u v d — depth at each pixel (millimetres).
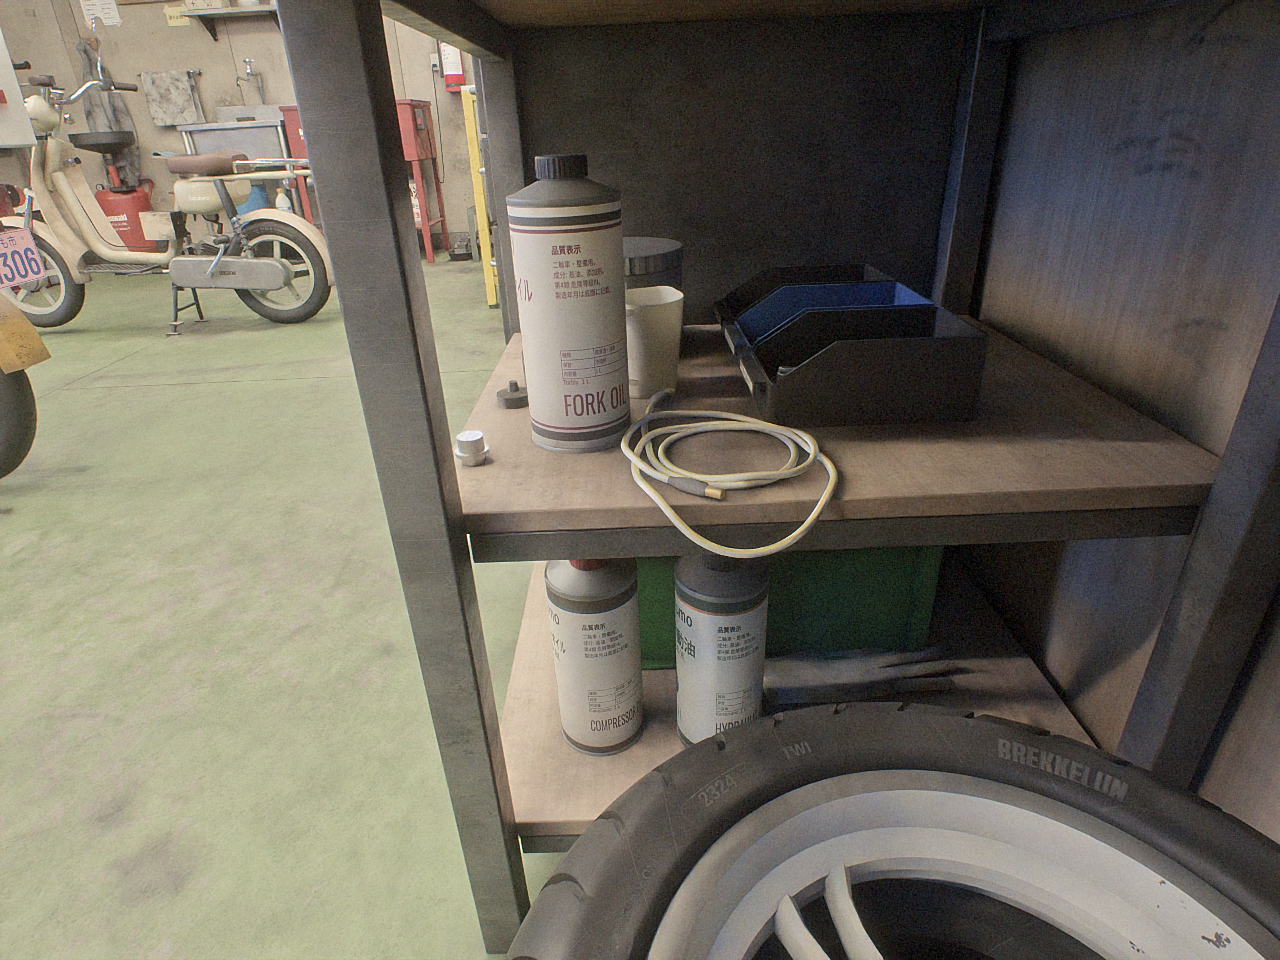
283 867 752
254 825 800
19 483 1661
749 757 375
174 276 2823
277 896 723
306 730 928
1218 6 526
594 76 836
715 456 563
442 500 447
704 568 631
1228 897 304
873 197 898
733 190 894
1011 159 832
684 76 837
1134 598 651
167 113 4301
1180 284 580
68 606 1201
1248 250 512
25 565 1327
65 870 755
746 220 910
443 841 774
